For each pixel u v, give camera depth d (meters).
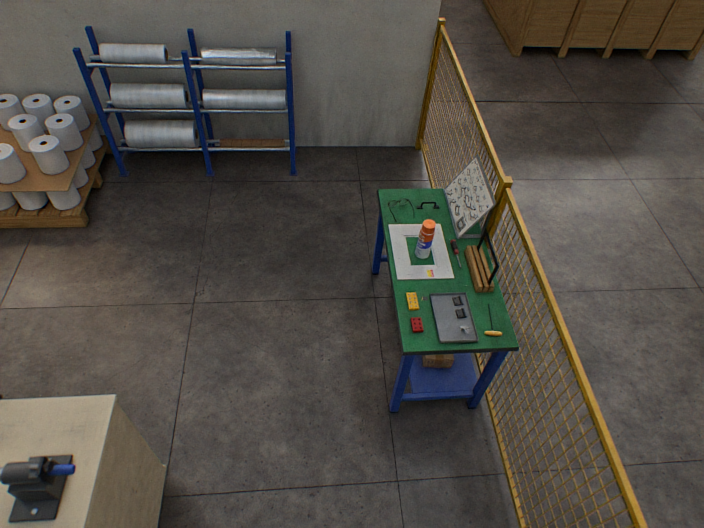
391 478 2.857
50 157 3.645
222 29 3.842
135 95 3.870
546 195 4.517
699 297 3.866
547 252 4.067
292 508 2.723
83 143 4.004
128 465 2.154
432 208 3.147
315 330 3.454
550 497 2.847
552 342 3.516
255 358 3.287
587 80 5.879
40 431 1.920
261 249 3.891
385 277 3.792
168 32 3.826
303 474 2.840
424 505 2.777
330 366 3.285
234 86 4.214
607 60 6.226
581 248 4.121
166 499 2.712
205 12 3.735
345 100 4.405
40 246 3.769
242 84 4.206
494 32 6.516
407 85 4.342
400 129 4.689
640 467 2.990
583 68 6.057
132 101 3.891
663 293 3.869
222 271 3.729
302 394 3.148
